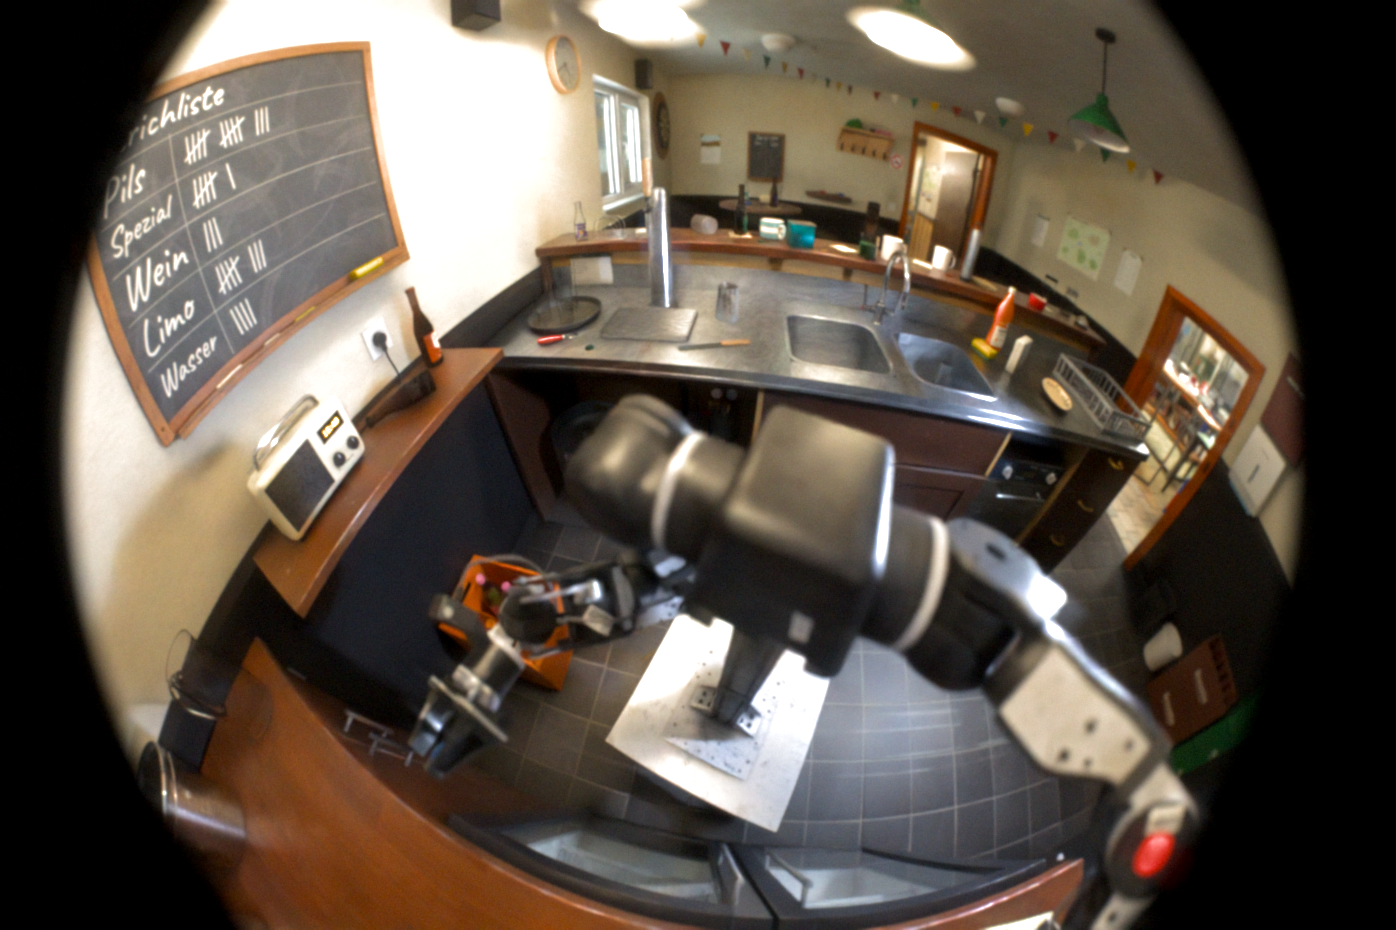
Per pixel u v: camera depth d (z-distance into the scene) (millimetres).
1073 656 107
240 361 336
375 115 475
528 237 1320
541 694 1135
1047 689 113
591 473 261
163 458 175
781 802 568
